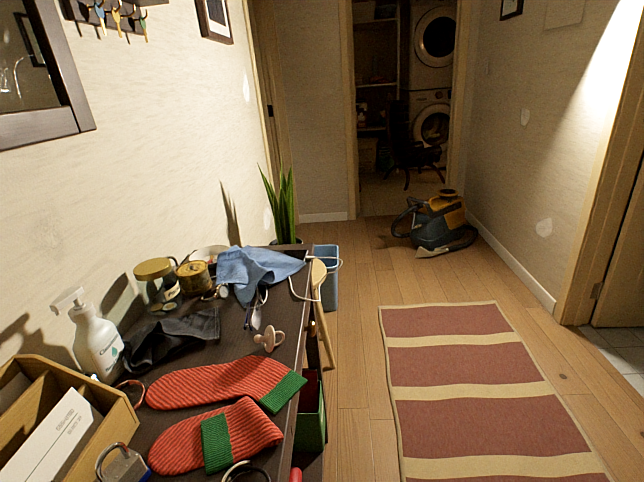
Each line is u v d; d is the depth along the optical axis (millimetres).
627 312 1560
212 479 384
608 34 1263
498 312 1784
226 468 394
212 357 562
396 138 3717
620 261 1451
